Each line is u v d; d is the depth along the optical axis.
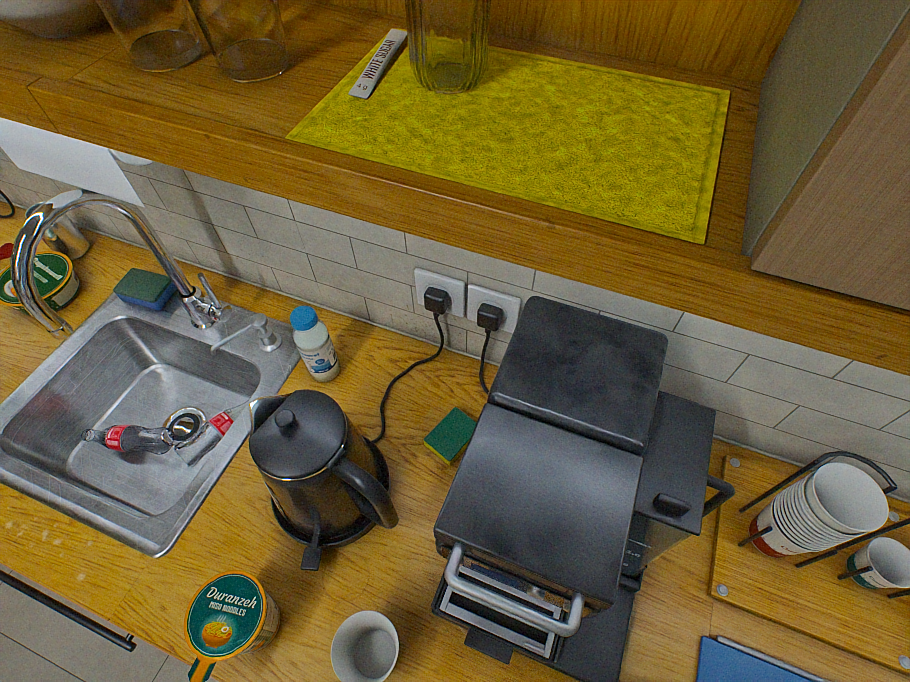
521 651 0.638
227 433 0.860
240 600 0.623
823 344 0.315
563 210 0.330
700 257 0.306
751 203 0.337
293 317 0.793
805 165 0.257
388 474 0.797
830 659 0.674
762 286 0.299
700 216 0.337
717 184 0.362
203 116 0.414
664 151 0.377
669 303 0.337
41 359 0.950
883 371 0.616
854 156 0.227
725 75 0.443
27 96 0.429
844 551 0.736
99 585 0.731
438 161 0.372
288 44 0.480
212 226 0.940
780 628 0.694
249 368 0.968
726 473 0.803
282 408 0.643
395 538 0.765
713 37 0.425
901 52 0.193
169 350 1.056
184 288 0.908
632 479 0.489
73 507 0.791
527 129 0.394
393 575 0.736
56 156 0.649
